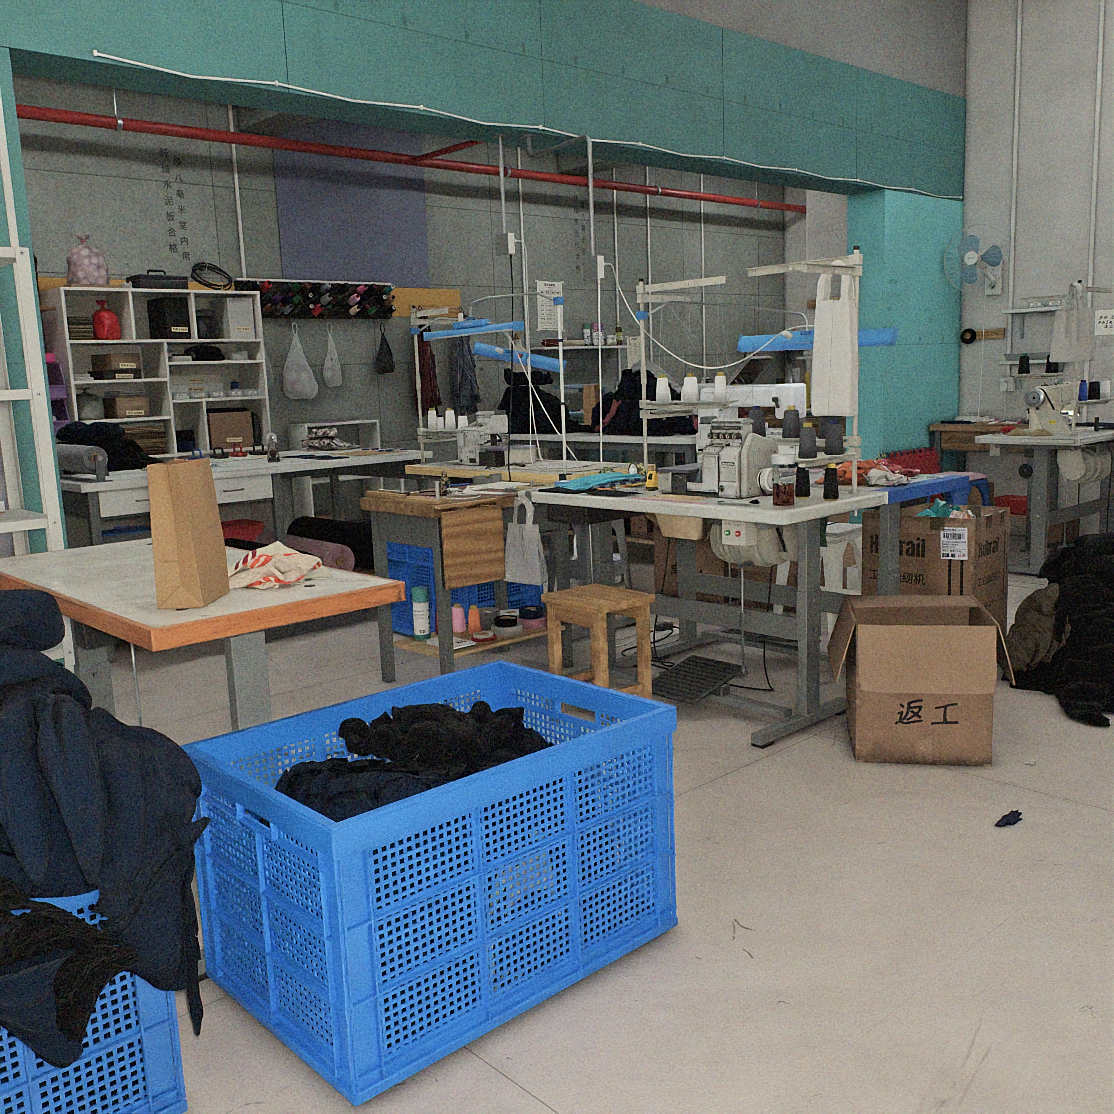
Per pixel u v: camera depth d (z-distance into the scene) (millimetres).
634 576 6208
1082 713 3439
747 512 3198
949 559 3960
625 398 6485
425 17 4096
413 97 4095
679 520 3512
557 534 4248
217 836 2028
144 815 1557
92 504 4591
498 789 1872
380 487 8075
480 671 2535
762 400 4045
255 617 2034
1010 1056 1818
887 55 6266
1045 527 5681
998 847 2593
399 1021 1794
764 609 5231
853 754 3238
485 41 4297
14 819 1454
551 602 3558
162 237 7034
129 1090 1683
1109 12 6230
